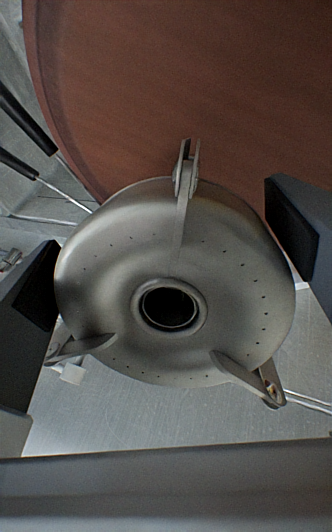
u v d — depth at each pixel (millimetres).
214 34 93
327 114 103
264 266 59
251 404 450
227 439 428
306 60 90
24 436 60
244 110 112
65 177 853
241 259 59
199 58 101
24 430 60
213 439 432
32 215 756
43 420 509
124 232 59
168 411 471
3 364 60
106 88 125
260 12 84
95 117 141
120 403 497
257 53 93
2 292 67
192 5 88
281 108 106
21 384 64
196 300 72
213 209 55
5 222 853
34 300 72
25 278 73
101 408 499
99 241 62
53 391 540
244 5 84
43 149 179
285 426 422
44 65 125
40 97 142
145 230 58
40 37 114
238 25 89
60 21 106
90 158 171
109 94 127
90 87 127
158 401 485
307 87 97
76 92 132
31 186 823
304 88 98
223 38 93
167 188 61
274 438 415
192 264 65
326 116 103
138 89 120
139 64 110
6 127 713
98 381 532
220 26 90
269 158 127
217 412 454
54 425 499
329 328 471
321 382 423
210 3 86
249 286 63
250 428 430
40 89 138
